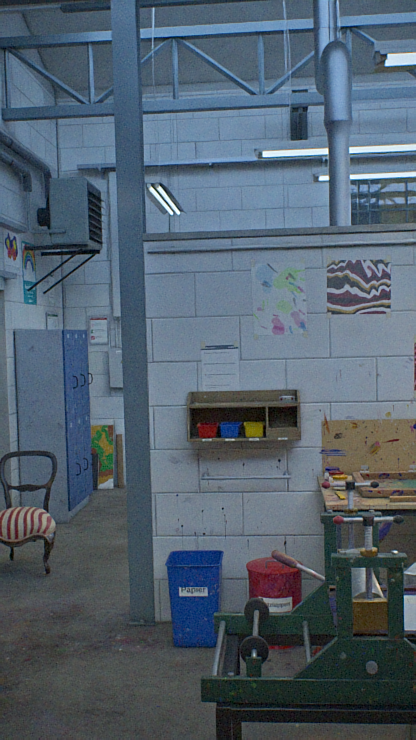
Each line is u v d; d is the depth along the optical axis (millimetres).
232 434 4271
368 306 4351
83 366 7716
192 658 4037
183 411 4465
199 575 4136
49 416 7070
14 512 5583
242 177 8510
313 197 8458
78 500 7399
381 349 4357
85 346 7798
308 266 4368
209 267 4414
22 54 6876
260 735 3243
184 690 3675
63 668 3958
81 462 7547
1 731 3335
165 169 8574
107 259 8675
